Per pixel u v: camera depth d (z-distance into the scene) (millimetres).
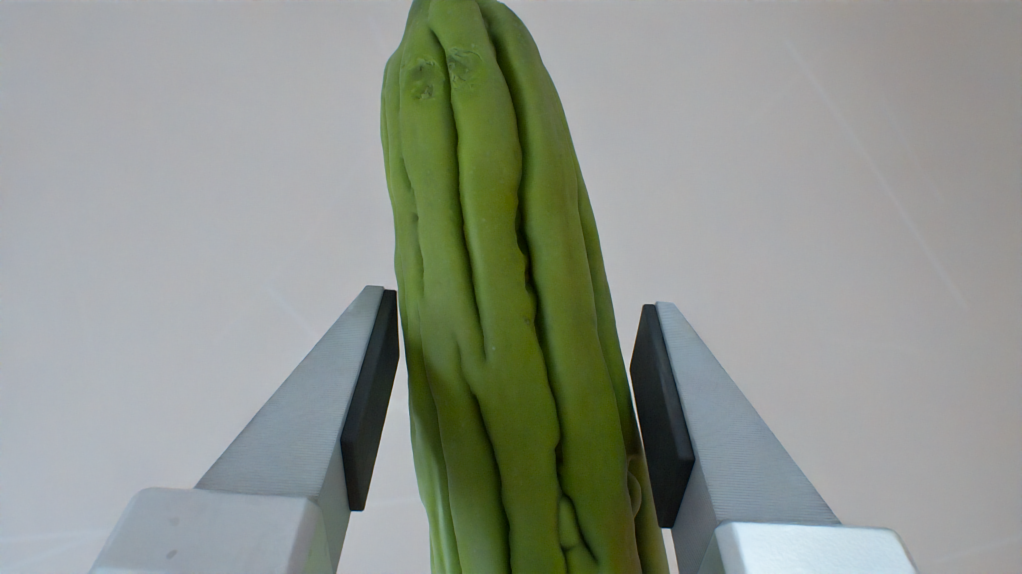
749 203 259
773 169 259
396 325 109
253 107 259
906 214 259
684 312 259
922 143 259
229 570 62
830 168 259
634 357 111
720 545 69
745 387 259
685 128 259
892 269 259
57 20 259
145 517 66
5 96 259
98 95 259
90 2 259
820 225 259
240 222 259
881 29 259
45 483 259
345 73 259
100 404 259
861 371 259
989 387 259
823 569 65
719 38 259
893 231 259
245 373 259
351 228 259
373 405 92
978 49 259
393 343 107
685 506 84
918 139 259
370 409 90
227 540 65
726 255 259
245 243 259
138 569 62
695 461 81
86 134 259
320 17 259
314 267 259
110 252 259
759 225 259
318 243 259
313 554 68
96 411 259
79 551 259
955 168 259
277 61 259
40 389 259
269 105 259
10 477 259
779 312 259
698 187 259
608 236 259
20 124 259
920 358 259
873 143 259
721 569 67
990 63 259
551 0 259
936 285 259
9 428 259
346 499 87
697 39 259
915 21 259
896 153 259
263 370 259
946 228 259
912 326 259
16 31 259
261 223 259
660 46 259
